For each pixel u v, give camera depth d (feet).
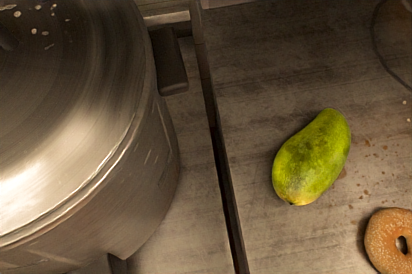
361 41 2.022
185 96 2.620
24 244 1.298
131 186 1.542
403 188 1.728
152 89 1.437
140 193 1.667
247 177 1.777
